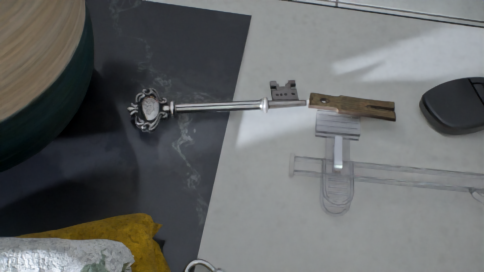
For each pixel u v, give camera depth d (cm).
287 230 36.8
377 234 36.8
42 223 36.7
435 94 40.7
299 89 42.2
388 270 35.6
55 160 39.0
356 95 42.0
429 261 35.9
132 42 44.0
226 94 41.8
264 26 45.1
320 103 40.7
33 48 29.9
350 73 43.0
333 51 44.0
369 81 42.6
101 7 45.7
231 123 40.7
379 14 45.9
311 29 45.0
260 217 37.3
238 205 37.7
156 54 43.5
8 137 32.6
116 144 39.6
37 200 37.5
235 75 42.6
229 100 41.5
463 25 45.4
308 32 44.9
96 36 44.3
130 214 34.8
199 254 36.0
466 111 40.0
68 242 29.8
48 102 33.3
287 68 43.1
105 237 32.5
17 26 28.2
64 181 38.2
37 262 28.7
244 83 42.4
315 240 36.5
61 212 37.1
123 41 44.1
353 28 45.1
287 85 41.8
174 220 36.9
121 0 46.1
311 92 41.8
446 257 36.0
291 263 35.8
